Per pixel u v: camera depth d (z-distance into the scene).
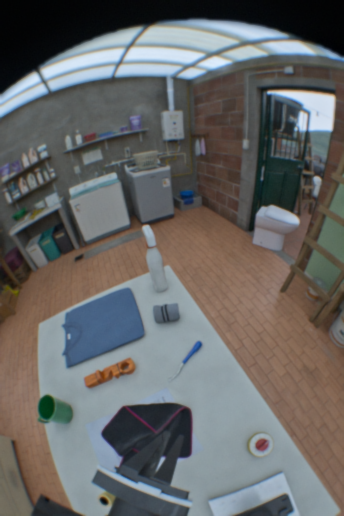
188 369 0.550
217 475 0.357
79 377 0.526
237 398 0.489
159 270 0.659
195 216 2.833
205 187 2.783
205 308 1.656
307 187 2.631
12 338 1.473
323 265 1.554
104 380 0.511
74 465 0.344
